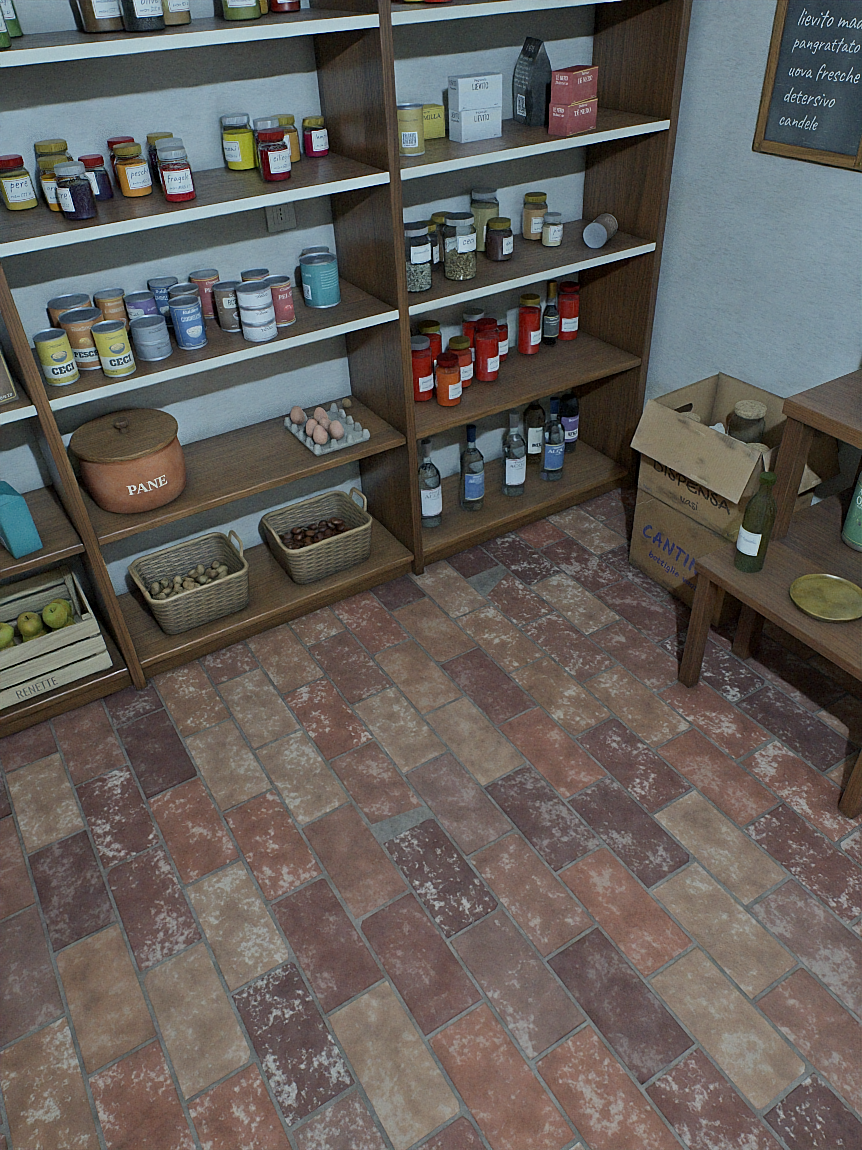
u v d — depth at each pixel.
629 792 2.078
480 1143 1.492
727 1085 1.548
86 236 1.769
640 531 2.699
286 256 2.389
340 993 1.714
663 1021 1.643
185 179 1.869
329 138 2.246
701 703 2.299
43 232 1.747
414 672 2.443
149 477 2.158
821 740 2.179
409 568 2.806
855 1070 1.560
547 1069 1.584
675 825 1.995
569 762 2.157
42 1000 1.730
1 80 1.850
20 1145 1.522
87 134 1.986
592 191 2.774
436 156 2.157
